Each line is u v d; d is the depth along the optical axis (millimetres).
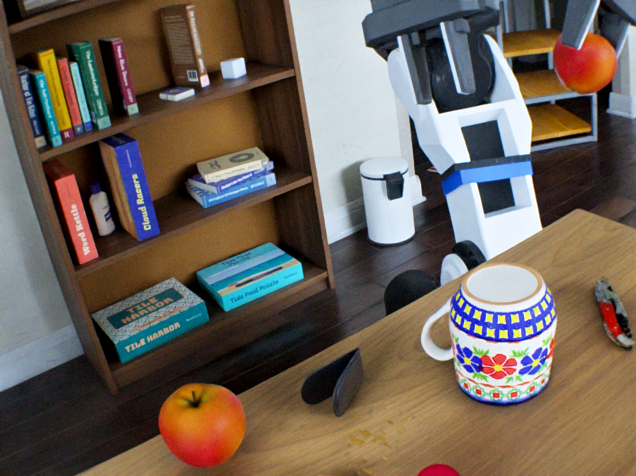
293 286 2190
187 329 2042
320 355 663
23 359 2022
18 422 1851
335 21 2318
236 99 2175
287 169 2172
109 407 1874
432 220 2614
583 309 657
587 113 3481
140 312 2043
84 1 1574
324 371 590
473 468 500
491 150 1058
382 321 698
